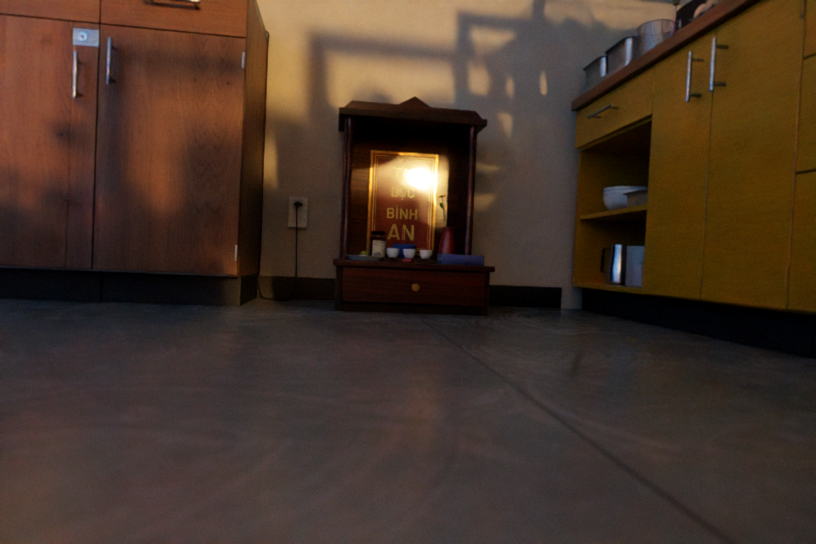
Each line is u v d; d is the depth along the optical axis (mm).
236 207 1658
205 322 1305
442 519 359
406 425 561
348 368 837
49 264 1591
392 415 595
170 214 1633
